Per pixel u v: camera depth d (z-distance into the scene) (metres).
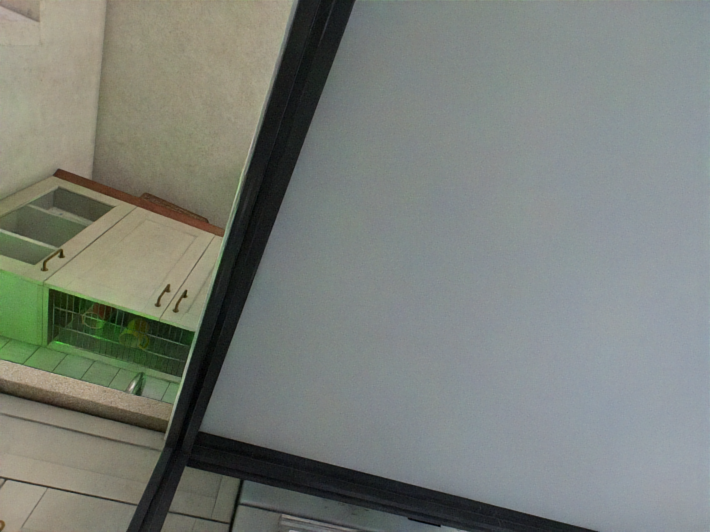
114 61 1.905
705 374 0.627
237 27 1.831
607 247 0.503
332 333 0.580
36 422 0.760
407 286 0.535
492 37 0.379
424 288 0.537
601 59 0.389
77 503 0.679
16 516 0.633
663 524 0.884
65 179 1.857
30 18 1.433
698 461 0.754
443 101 0.410
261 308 0.555
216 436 0.705
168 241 1.801
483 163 0.445
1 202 1.557
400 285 0.534
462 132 0.426
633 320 0.567
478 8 0.367
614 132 0.427
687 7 0.366
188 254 1.782
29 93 1.519
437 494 0.800
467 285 0.534
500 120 0.420
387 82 0.400
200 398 0.590
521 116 0.418
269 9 1.794
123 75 1.938
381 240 0.497
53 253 1.452
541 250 0.505
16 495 0.654
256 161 0.398
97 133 2.086
